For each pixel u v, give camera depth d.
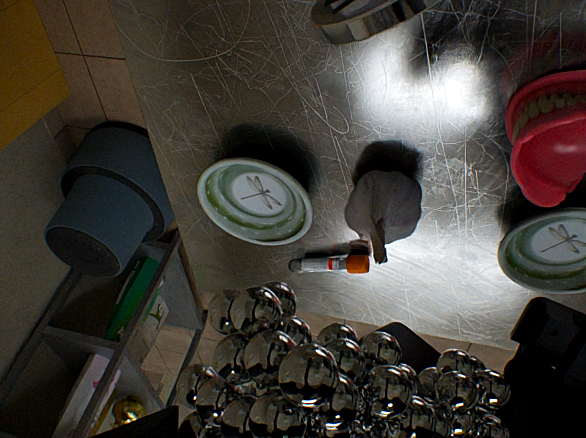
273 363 0.101
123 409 1.944
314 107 0.325
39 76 1.445
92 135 1.629
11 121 1.400
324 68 0.301
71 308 1.935
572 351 0.232
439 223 0.381
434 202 0.366
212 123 0.356
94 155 1.541
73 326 1.967
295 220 0.397
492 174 0.333
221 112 0.346
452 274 0.425
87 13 1.341
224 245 0.470
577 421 0.206
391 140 0.331
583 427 0.204
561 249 0.360
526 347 0.242
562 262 0.370
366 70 0.296
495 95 0.288
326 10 0.152
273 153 0.365
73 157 1.606
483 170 0.333
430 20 0.264
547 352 0.235
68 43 1.435
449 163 0.335
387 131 0.326
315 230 0.422
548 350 0.234
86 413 1.503
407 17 0.127
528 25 0.253
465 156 0.327
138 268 1.987
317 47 0.291
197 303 2.494
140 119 1.607
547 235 0.353
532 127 0.253
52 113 1.633
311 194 0.389
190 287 2.385
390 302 0.480
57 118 1.662
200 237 0.469
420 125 0.317
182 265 2.066
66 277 1.872
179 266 2.035
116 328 1.815
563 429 0.201
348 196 0.382
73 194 1.524
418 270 0.432
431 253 0.410
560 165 0.263
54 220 1.461
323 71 0.303
